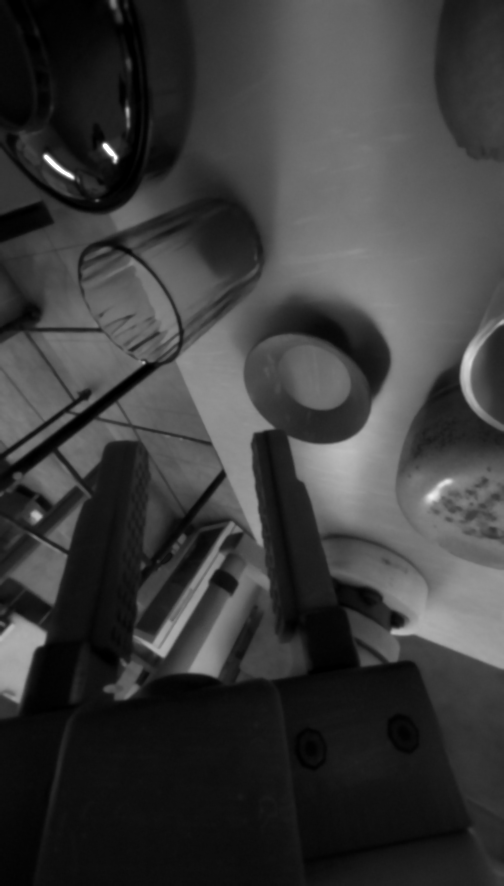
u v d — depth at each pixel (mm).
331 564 406
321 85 163
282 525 86
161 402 1795
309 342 248
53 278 1517
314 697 56
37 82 131
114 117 141
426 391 245
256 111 181
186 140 172
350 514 391
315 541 83
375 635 360
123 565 82
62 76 132
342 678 58
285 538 83
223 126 193
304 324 254
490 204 164
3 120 151
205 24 167
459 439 183
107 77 131
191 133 202
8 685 1952
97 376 1914
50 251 1410
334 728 54
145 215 253
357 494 361
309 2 148
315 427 299
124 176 163
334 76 159
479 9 97
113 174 161
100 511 87
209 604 354
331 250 211
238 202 217
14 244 1483
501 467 169
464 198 167
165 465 2293
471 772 1389
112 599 74
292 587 76
